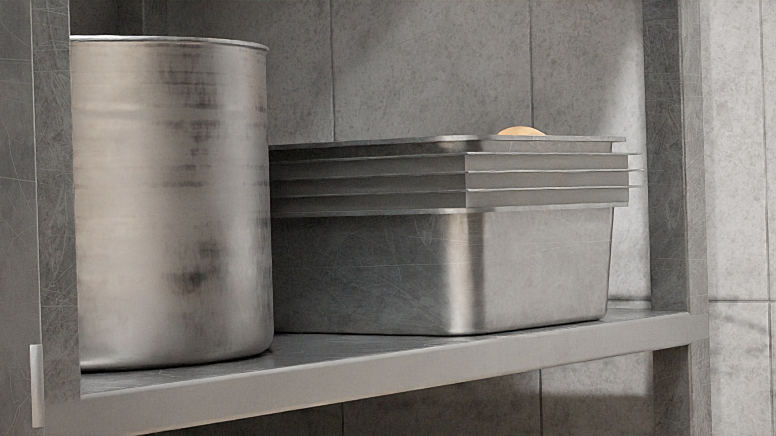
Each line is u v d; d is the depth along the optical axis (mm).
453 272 1503
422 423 2023
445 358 1431
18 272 1046
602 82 1887
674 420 1752
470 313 1507
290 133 2119
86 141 1265
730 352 1812
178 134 1292
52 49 1119
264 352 1411
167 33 2158
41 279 1109
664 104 1751
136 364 1278
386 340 1495
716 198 1817
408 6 2021
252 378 1256
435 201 1501
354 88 2066
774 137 1781
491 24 1961
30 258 1054
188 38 1295
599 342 1611
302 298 1593
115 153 1270
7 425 1038
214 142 1314
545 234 1577
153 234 1281
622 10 1872
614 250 1883
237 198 1333
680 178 1743
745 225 1800
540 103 1929
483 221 1507
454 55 1989
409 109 2024
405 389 1391
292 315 1602
